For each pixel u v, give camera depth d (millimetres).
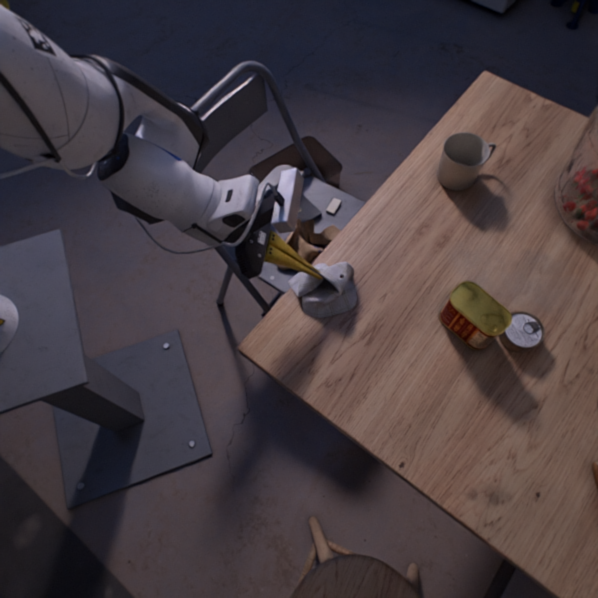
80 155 464
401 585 893
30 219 1834
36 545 1325
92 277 1714
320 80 2159
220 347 1587
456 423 743
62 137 427
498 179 958
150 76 2187
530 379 772
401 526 1338
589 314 822
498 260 873
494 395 761
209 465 1419
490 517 682
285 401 1502
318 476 1401
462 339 796
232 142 1997
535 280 854
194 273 1716
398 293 846
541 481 703
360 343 805
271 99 2108
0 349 799
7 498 1381
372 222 915
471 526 678
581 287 846
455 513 685
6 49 348
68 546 1323
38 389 773
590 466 711
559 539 669
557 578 648
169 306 1658
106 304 1665
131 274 1718
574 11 2320
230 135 1162
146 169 572
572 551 662
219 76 2180
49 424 1480
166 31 2330
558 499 692
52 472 1416
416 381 774
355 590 892
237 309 1649
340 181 1896
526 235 897
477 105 1052
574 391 763
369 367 785
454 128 1022
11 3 2448
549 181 954
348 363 789
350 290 830
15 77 359
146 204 597
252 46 2270
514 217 916
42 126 402
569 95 2093
